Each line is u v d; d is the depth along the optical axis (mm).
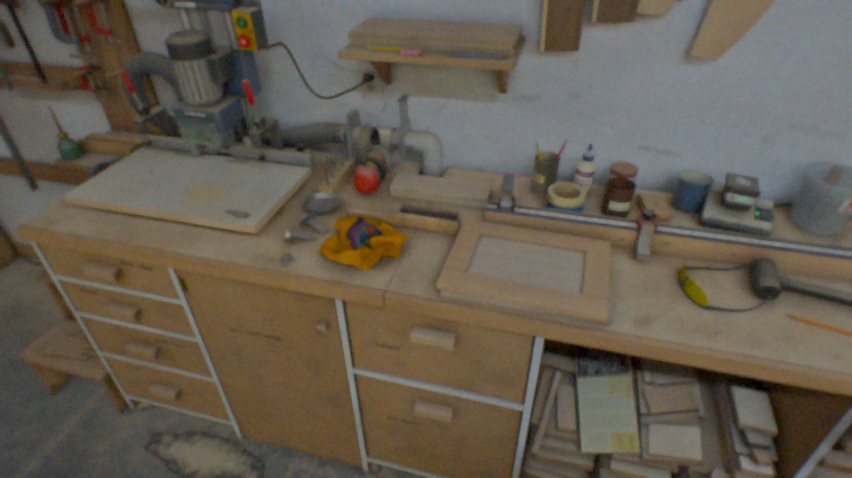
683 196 1424
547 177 1503
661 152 1512
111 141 1900
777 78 1317
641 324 1101
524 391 1286
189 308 1472
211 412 1821
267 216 1357
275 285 1278
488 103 1570
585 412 1520
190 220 1357
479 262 1234
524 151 1631
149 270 1417
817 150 1391
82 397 2040
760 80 1330
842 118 1330
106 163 1781
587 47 1399
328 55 1623
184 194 1438
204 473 1771
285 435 1768
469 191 1492
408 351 1319
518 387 1283
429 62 1291
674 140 1481
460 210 1481
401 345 1313
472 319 1156
